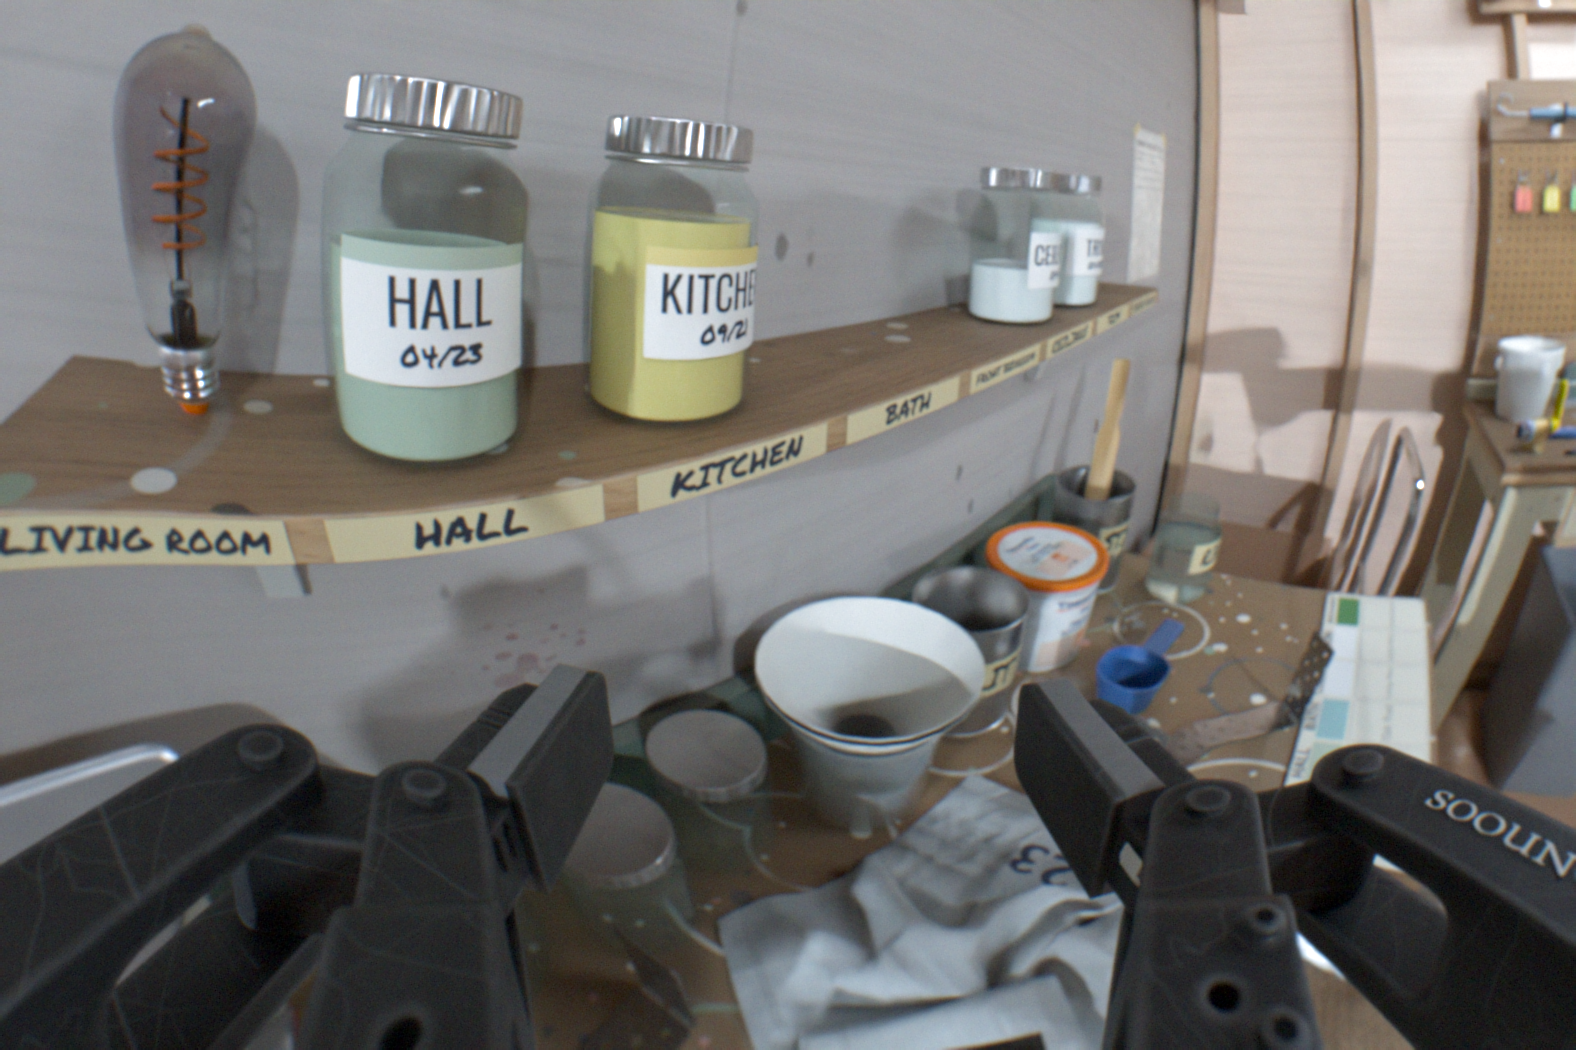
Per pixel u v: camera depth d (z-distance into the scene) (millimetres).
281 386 157
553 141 290
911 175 527
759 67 400
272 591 123
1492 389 862
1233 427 1338
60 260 81
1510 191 924
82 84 95
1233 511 1284
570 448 193
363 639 159
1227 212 1446
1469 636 511
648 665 294
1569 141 891
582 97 303
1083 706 60
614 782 226
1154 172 1135
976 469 617
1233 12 1492
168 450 79
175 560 55
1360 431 1131
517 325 189
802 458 249
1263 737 294
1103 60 909
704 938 121
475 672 203
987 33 631
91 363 83
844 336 421
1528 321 847
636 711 277
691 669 319
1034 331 469
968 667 311
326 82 198
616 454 197
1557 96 863
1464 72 1093
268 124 176
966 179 596
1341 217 1260
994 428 646
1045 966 105
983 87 623
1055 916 141
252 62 169
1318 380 1228
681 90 353
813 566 421
